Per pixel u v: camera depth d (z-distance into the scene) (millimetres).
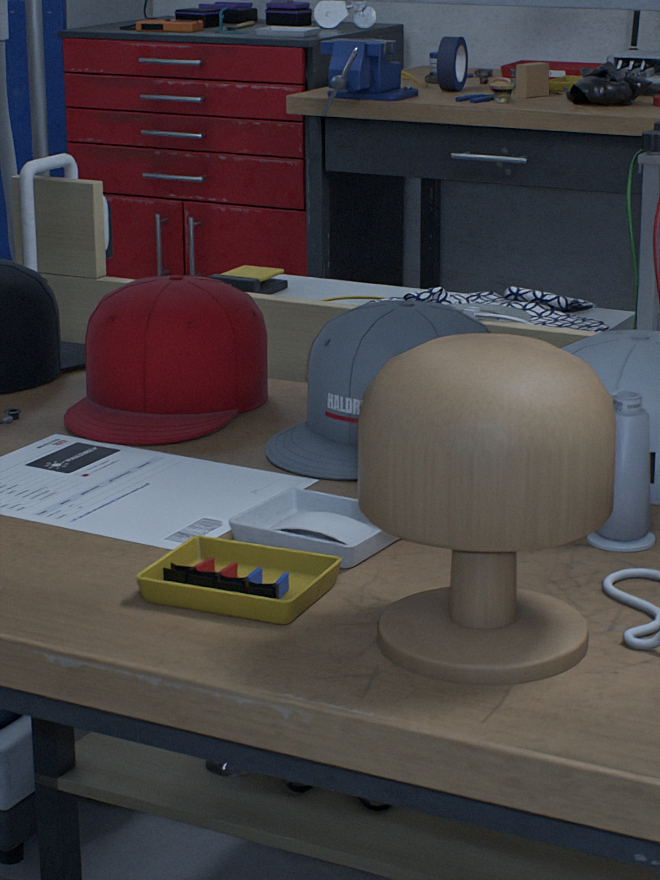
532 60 4441
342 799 2325
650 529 1507
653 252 2204
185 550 1456
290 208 4340
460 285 4763
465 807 1269
